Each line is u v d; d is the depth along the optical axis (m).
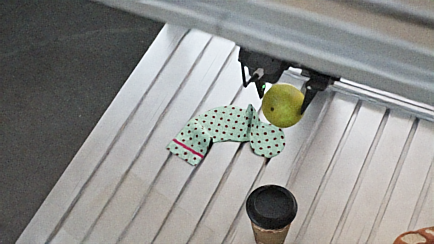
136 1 0.340
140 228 1.395
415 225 1.377
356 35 0.297
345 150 1.480
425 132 1.498
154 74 1.614
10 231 2.379
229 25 0.326
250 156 1.480
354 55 0.312
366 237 1.366
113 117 1.550
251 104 1.500
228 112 1.543
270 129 1.507
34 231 1.399
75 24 2.905
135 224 1.400
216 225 1.392
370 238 1.378
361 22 0.297
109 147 1.511
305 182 1.440
